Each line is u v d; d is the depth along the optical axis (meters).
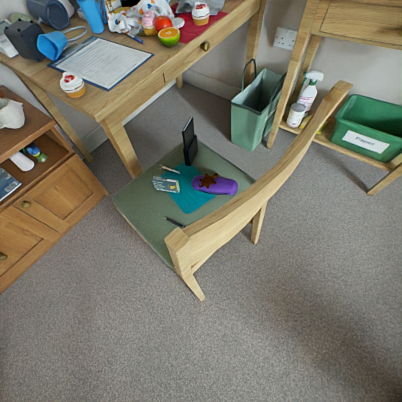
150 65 0.727
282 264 1.075
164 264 1.130
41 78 0.750
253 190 0.324
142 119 1.708
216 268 1.096
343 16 0.770
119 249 1.195
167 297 1.050
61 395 0.907
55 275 1.156
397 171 1.027
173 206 0.766
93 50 0.806
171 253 0.324
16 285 1.150
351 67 1.099
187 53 0.784
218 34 0.923
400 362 0.863
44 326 1.039
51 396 0.910
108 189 1.403
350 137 1.079
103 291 1.092
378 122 1.122
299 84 1.231
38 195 0.980
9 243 0.998
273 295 1.010
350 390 0.834
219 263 1.107
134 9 0.895
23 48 0.771
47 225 1.110
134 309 1.038
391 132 1.118
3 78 1.023
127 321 1.015
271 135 1.346
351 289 0.993
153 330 0.987
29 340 1.017
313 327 0.936
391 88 1.064
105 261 1.168
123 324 1.010
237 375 0.881
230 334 0.951
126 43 0.818
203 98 1.765
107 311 1.044
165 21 0.761
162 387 0.885
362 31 0.768
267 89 1.424
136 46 0.800
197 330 0.970
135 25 0.850
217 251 1.138
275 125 1.272
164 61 0.731
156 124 1.664
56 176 1.003
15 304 1.103
